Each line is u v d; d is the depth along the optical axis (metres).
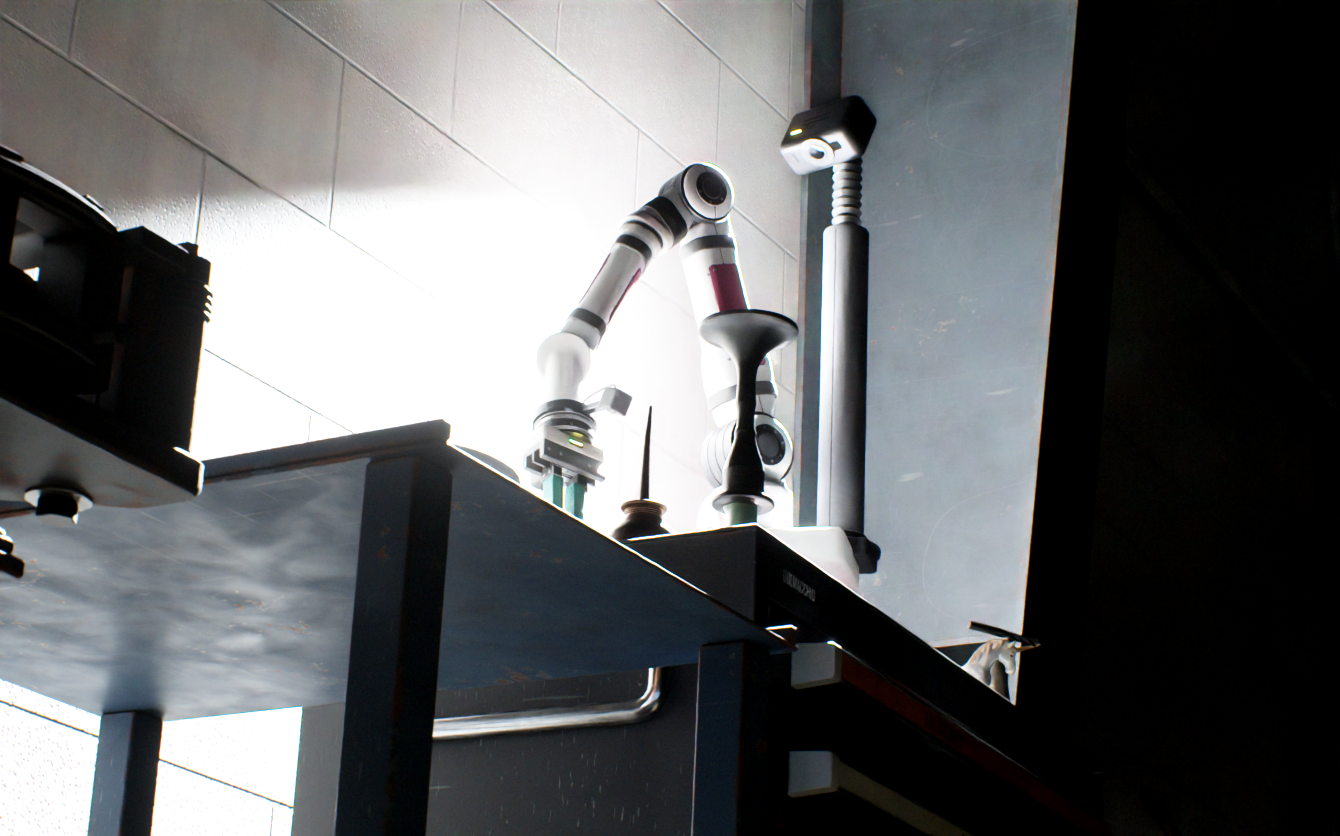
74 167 2.416
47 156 2.386
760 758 1.872
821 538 2.805
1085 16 3.599
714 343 2.513
